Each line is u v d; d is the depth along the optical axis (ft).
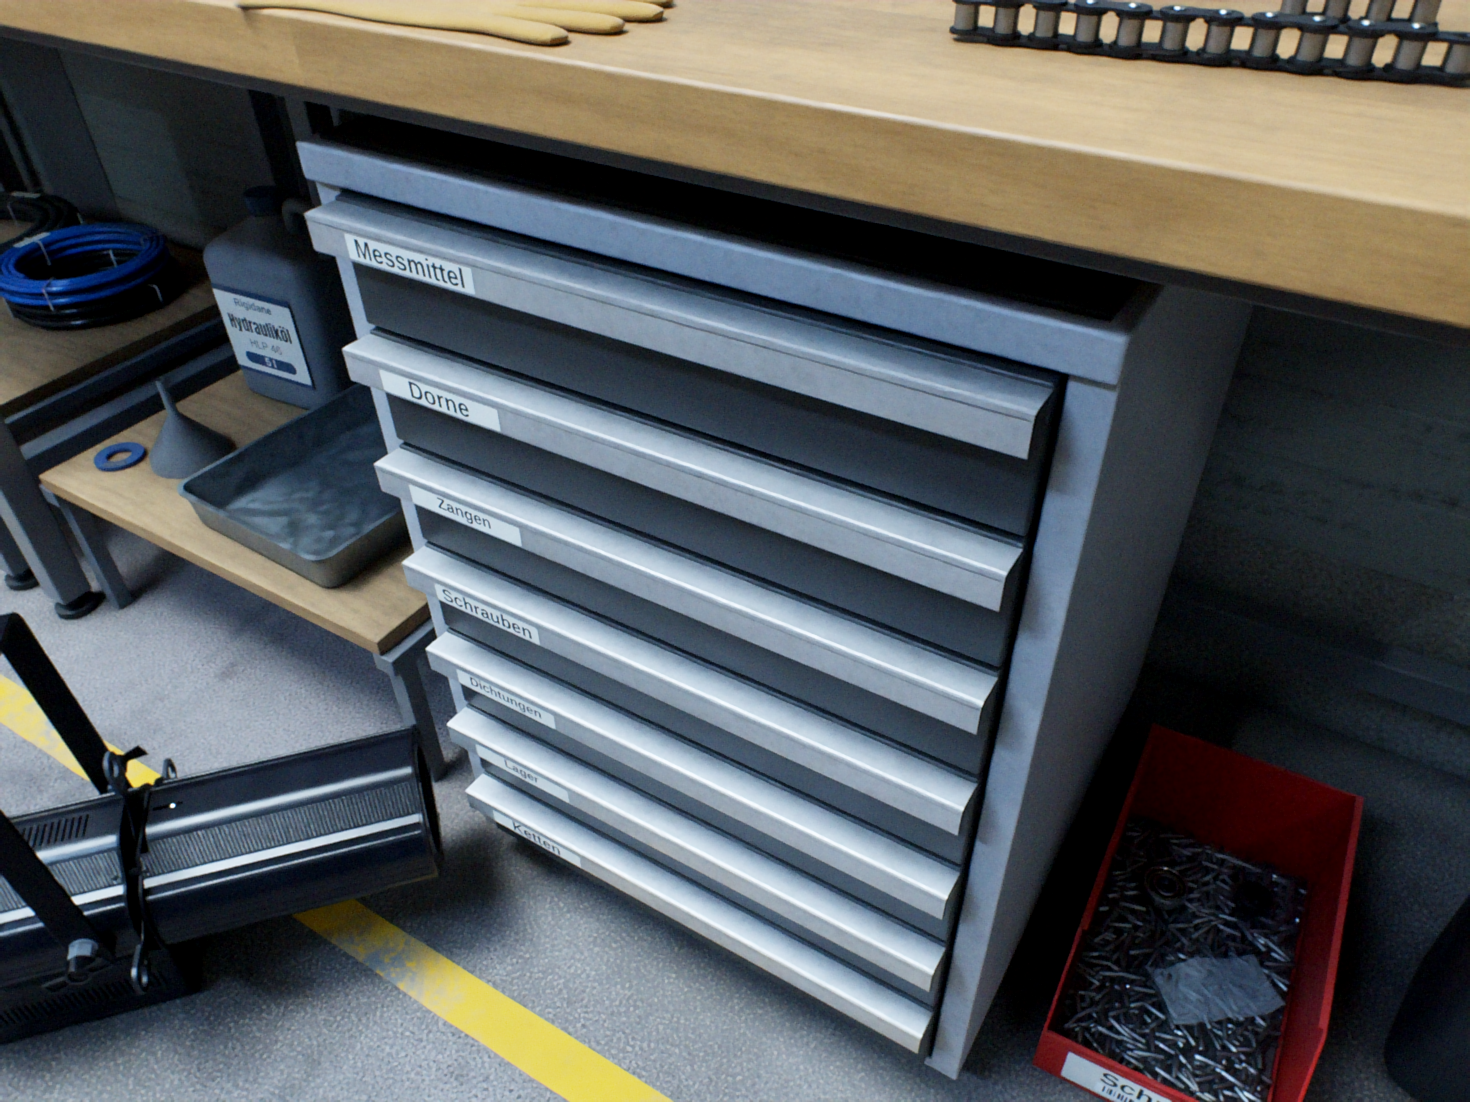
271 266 4.567
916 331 1.815
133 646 4.971
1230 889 3.865
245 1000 3.633
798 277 1.880
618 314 2.027
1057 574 1.974
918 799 2.362
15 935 3.142
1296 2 1.724
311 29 1.917
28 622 5.108
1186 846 3.998
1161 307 1.794
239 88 5.450
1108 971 3.615
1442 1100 3.239
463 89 1.809
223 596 5.232
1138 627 3.546
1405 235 1.207
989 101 1.478
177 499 4.505
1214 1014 3.523
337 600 3.998
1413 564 3.903
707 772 2.818
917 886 2.547
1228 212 1.290
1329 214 1.235
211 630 5.046
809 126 1.515
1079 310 1.685
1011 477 1.870
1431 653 4.047
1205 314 2.345
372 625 3.890
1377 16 1.698
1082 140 1.352
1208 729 4.488
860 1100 3.349
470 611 2.929
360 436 4.843
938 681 2.149
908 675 2.165
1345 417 3.742
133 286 5.710
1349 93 1.482
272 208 4.608
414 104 1.887
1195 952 3.693
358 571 4.095
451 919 3.857
